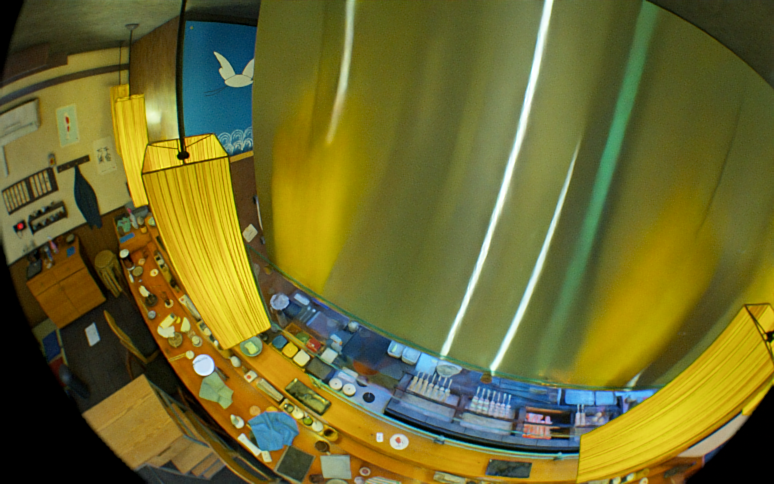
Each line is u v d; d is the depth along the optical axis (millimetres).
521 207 361
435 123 379
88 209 1094
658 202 269
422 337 528
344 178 476
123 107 632
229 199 407
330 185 495
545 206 346
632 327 318
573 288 356
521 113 328
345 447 758
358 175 460
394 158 422
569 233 340
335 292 603
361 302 571
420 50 357
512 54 311
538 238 362
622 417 230
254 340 1084
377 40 378
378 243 487
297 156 513
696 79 201
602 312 341
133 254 1392
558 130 313
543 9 276
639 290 303
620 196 295
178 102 327
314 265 602
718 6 105
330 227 531
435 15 334
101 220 1298
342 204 496
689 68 203
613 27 244
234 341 462
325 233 544
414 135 397
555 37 282
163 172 283
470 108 353
